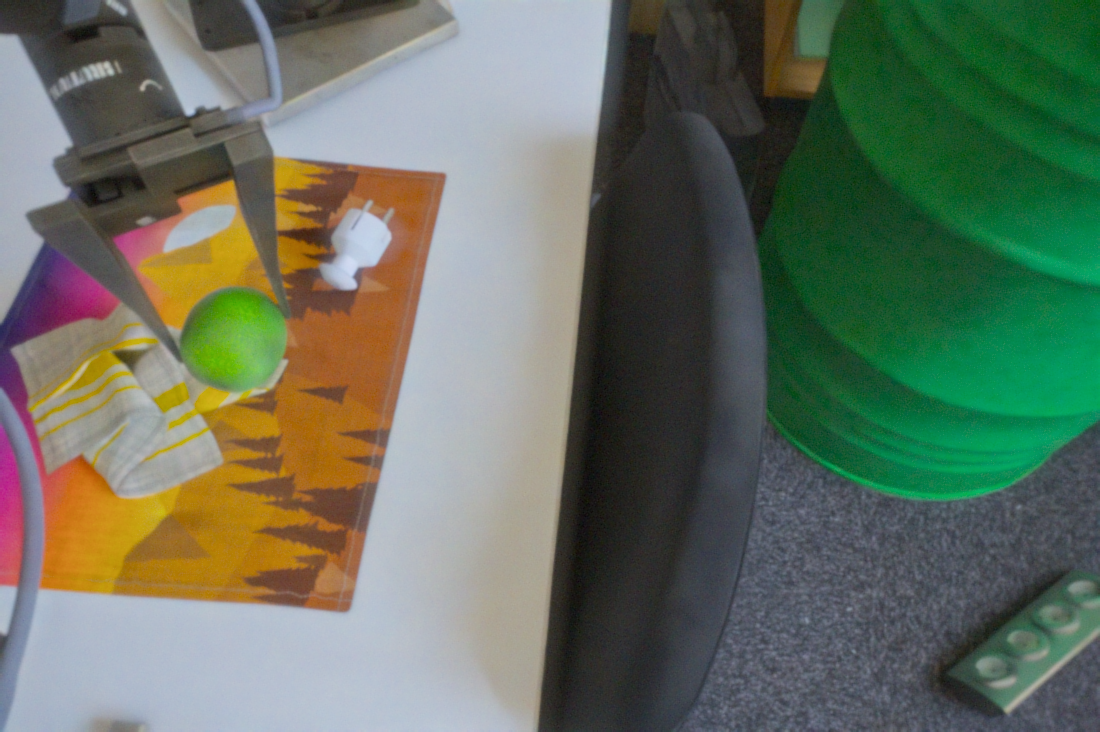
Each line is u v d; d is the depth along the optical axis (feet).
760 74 5.904
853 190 3.128
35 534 1.094
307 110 2.323
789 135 5.611
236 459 1.792
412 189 2.178
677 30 4.650
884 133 2.858
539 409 1.862
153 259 2.058
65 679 1.574
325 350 1.931
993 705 3.650
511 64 2.422
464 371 1.909
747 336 1.639
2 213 2.130
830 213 3.326
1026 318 2.929
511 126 2.298
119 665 1.586
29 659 1.591
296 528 1.716
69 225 1.218
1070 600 3.917
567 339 1.954
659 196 1.981
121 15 1.330
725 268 1.716
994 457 3.868
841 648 3.947
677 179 1.903
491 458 1.801
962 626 4.003
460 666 1.587
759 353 1.630
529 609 1.641
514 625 1.625
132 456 1.749
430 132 2.285
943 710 3.816
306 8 2.369
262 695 1.560
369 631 1.618
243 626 1.622
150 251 2.071
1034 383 3.239
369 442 1.813
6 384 1.882
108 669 1.583
